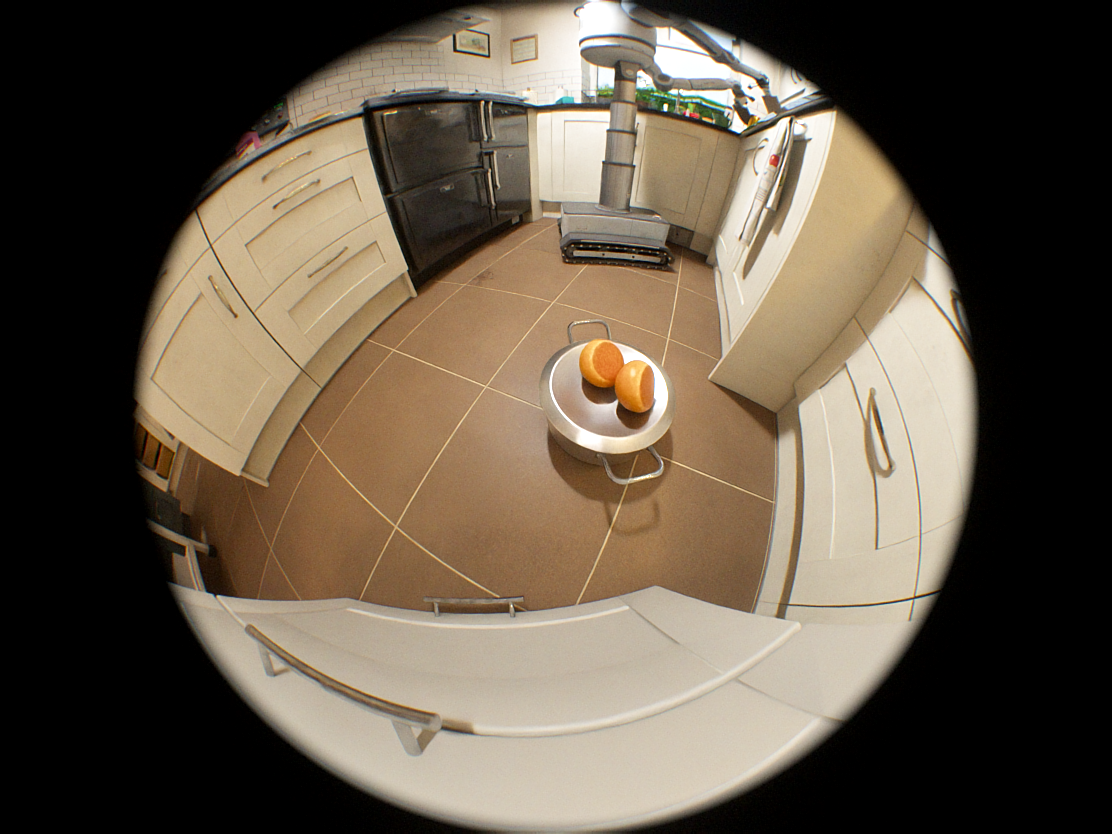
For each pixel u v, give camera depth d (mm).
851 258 176
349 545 437
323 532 442
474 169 765
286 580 336
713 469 545
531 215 1391
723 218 853
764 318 435
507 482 539
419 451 575
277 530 411
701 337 790
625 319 822
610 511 506
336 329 630
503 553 461
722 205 879
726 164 647
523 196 1158
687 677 99
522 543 473
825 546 228
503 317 827
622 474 547
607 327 599
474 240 1144
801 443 456
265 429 468
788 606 236
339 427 607
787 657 60
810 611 178
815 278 277
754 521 468
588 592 420
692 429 603
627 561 450
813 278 280
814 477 334
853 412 258
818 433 359
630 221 902
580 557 458
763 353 507
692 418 619
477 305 873
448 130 481
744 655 93
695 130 554
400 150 407
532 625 318
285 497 472
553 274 985
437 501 513
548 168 1106
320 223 371
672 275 1028
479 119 537
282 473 512
